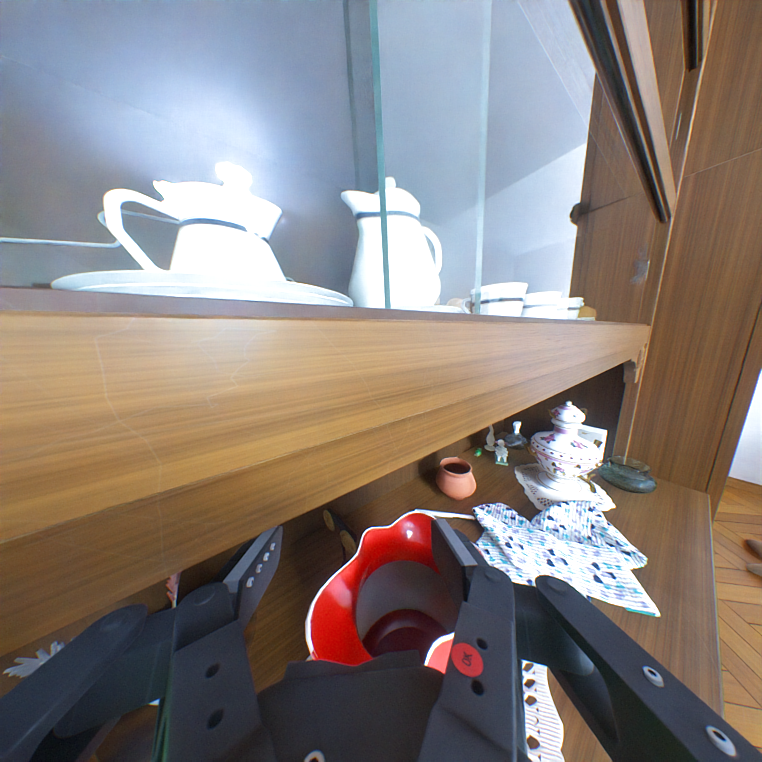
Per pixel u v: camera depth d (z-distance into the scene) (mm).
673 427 496
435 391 93
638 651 51
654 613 274
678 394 483
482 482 534
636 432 545
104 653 50
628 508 440
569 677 59
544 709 208
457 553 87
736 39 373
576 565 329
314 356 61
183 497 51
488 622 54
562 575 316
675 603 286
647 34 189
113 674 52
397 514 447
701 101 407
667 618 271
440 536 101
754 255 391
